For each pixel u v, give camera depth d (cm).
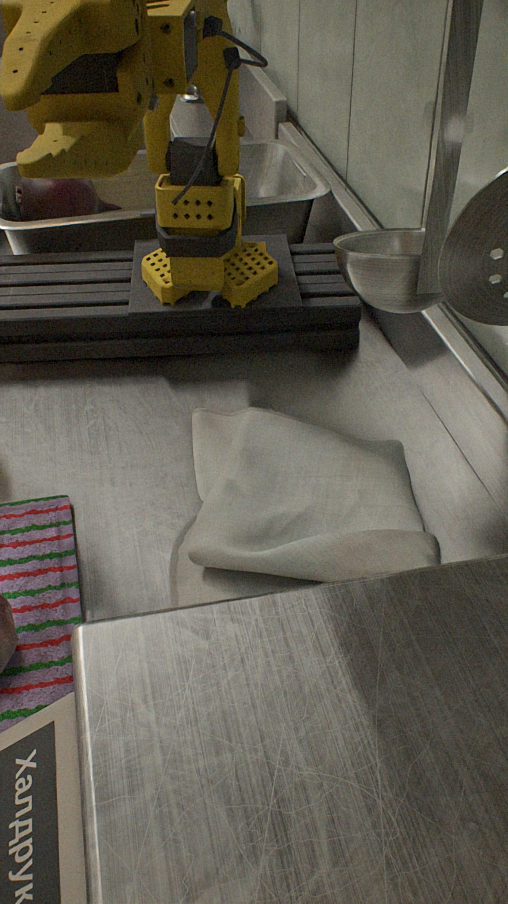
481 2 41.7
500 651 32.0
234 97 56.3
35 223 76.2
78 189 84.2
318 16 88.4
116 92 32.4
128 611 48.9
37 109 33.1
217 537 50.0
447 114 44.5
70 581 50.2
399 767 28.3
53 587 49.9
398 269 49.8
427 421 63.2
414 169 68.9
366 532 48.9
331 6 83.9
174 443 61.4
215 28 45.2
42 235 77.9
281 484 56.4
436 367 62.6
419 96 66.0
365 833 26.5
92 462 59.7
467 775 28.0
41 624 47.7
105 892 25.2
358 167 82.4
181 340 69.8
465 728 29.4
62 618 48.0
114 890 25.2
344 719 29.7
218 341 70.1
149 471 58.9
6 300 70.1
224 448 60.4
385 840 26.3
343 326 70.8
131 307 67.7
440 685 30.8
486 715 29.8
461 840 26.3
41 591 49.6
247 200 79.9
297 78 99.4
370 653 32.0
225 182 61.0
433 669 31.4
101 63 31.9
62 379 68.1
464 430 59.2
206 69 55.3
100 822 26.9
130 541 53.5
